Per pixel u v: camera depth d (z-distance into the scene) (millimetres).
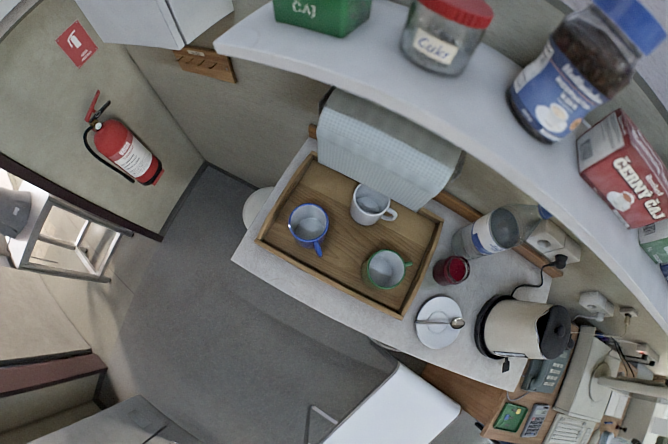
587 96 111
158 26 261
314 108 568
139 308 1321
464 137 184
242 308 1365
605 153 142
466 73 205
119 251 1410
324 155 479
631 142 108
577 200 173
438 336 542
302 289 574
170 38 285
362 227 606
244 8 340
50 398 649
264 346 1314
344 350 1323
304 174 637
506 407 583
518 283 587
